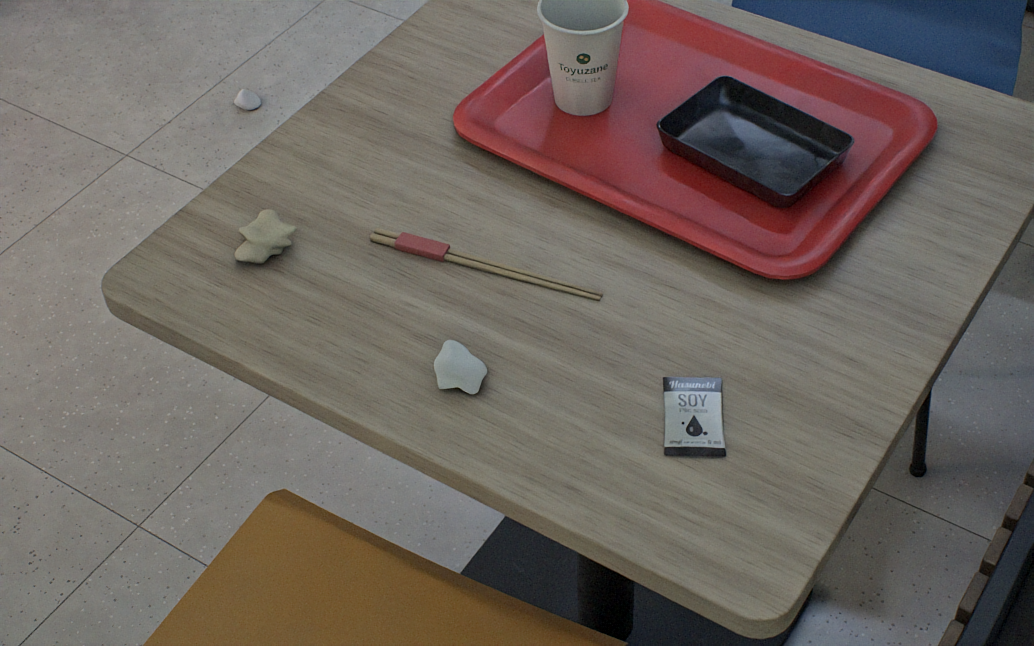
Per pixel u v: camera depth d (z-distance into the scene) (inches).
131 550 80.78
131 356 91.12
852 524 80.58
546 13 57.74
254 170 57.47
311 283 52.90
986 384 87.44
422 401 48.78
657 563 43.97
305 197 56.24
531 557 78.91
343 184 56.71
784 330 50.57
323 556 58.40
